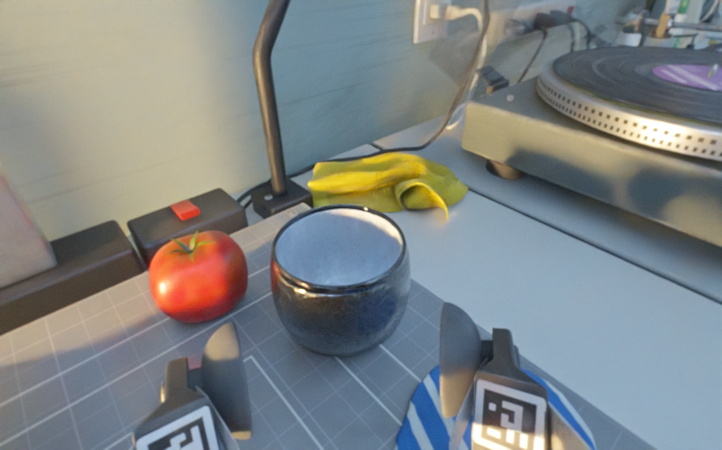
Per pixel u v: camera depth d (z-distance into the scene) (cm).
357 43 48.5
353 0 45.5
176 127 38.4
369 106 54.6
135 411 21.9
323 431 20.9
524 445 10.2
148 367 24.2
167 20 34.0
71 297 28.3
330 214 25.9
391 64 53.9
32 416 21.7
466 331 13.1
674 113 31.7
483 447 10.9
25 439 20.7
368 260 27.7
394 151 53.3
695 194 31.5
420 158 47.4
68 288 27.9
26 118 30.5
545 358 26.7
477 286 32.4
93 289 29.1
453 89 65.9
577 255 35.5
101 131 34.3
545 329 28.7
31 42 28.8
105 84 33.0
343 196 43.7
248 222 40.3
